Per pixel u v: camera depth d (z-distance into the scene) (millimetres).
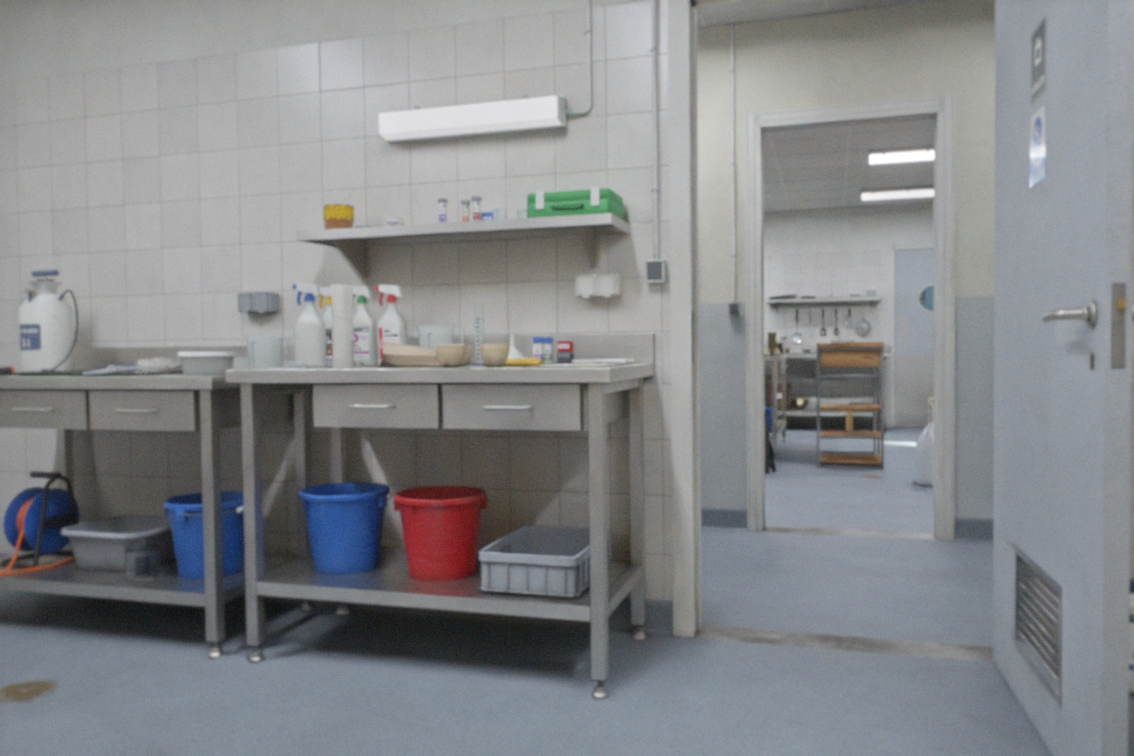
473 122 2903
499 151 2981
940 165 4164
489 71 2981
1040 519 2064
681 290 2813
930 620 2986
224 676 2544
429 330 3079
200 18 3305
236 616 3126
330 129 3163
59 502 3176
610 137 2869
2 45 3581
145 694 2416
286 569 2799
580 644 2785
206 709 2309
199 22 3306
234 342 3312
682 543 2841
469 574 2682
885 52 4223
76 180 3498
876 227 10142
